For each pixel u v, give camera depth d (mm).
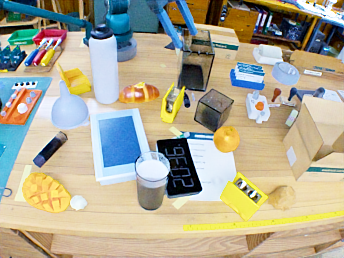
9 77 755
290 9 2338
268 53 975
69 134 619
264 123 738
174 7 2507
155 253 849
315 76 998
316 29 2560
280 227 514
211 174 587
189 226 491
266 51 970
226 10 2400
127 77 816
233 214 519
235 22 2533
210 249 881
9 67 777
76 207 468
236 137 598
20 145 570
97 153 544
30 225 441
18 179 507
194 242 895
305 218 524
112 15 772
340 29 2598
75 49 916
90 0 2828
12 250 747
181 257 860
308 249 1216
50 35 977
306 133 562
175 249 868
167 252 857
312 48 2818
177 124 690
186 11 516
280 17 2995
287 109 804
